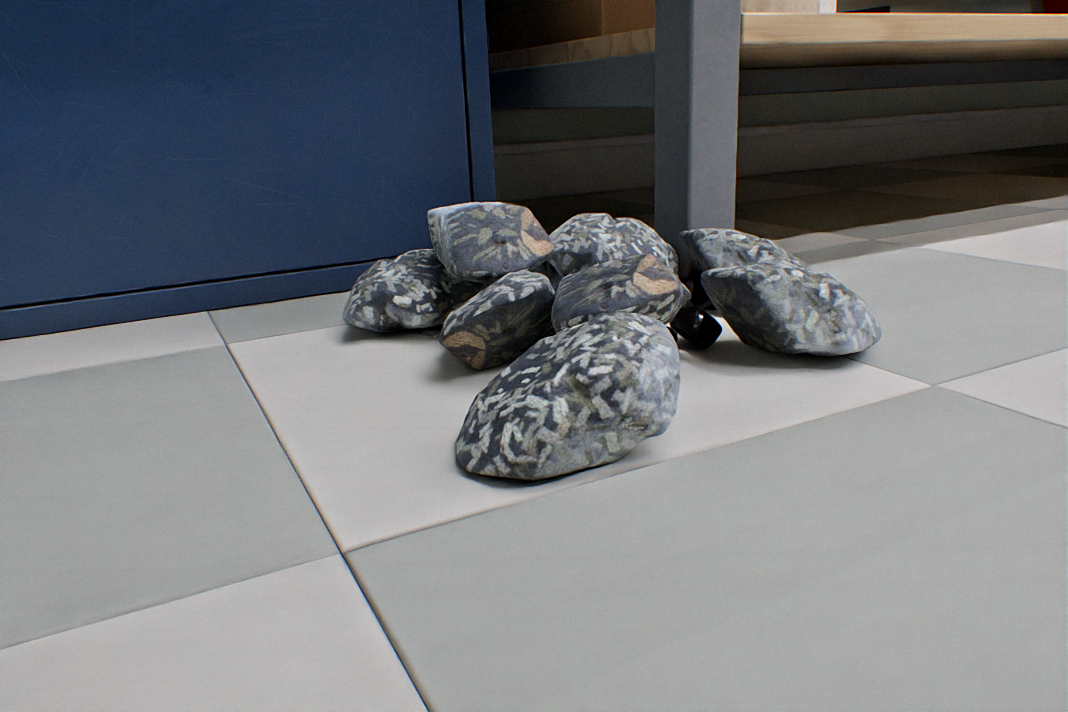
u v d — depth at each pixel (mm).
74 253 583
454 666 223
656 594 251
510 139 1215
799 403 396
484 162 710
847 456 338
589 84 700
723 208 609
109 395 455
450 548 282
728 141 596
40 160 560
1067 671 210
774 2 630
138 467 359
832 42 619
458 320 434
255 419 409
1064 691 204
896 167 1472
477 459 331
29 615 254
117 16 560
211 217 619
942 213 942
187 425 405
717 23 567
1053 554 262
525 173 1231
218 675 224
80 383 478
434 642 233
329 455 362
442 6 660
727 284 441
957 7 1573
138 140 584
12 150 551
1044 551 264
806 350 444
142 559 284
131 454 373
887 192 1143
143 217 598
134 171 588
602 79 680
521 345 464
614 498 312
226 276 635
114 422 414
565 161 1257
